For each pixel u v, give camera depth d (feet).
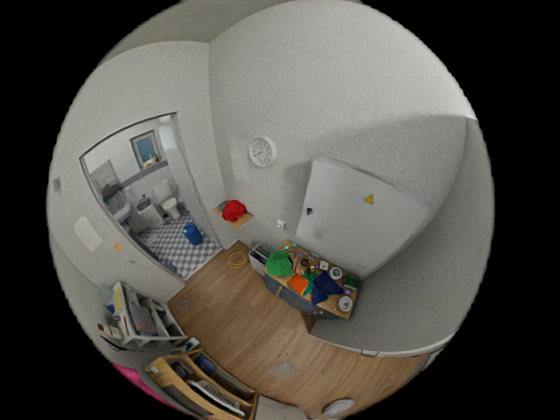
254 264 4.755
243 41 0.940
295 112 1.603
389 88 0.564
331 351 2.169
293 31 0.552
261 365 1.953
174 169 4.127
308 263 2.891
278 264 2.528
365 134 1.176
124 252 1.763
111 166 3.077
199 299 3.916
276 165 2.468
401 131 0.796
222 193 4.574
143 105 1.145
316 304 2.092
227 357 2.092
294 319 3.537
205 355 1.855
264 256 4.357
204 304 3.782
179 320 2.885
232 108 2.238
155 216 6.667
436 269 0.441
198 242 6.165
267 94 1.637
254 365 1.936
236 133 2.626
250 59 1.246
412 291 0.698
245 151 2.789
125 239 1.791
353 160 1.490
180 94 1.723
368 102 0.889
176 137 2.542
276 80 1.381
